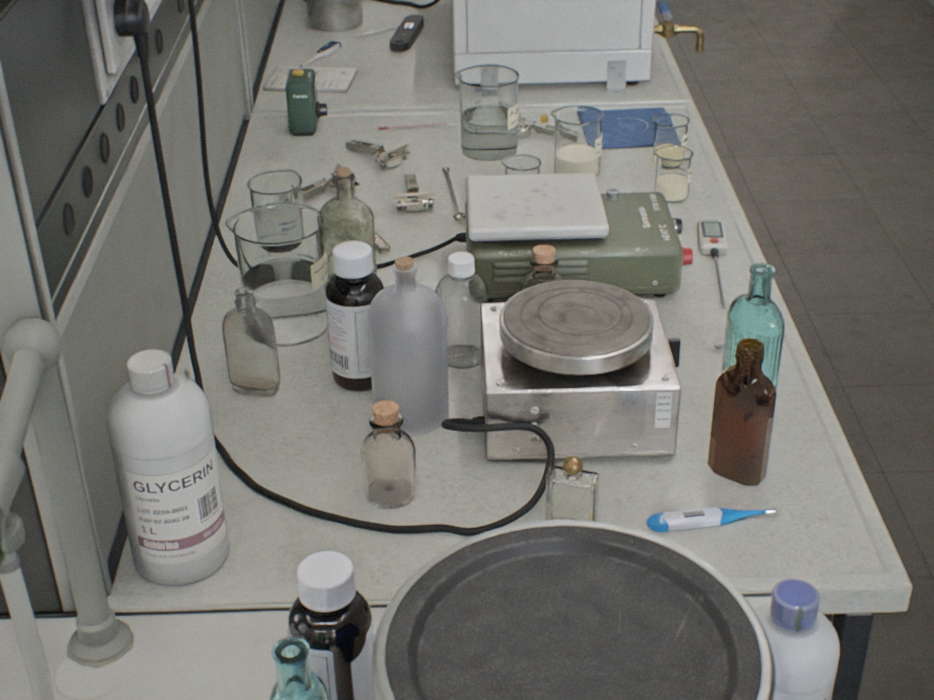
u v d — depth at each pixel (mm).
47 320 1074
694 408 1479
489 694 798
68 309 1132
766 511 1314
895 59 4946
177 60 1630
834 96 4645
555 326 1383
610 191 1760
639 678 807
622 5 2221
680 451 1412
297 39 2546
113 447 1178
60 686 1141
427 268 1764
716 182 1975
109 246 1295
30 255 1040
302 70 2123
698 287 1709
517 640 836
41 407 1030
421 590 864
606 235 1632
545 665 817
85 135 1218
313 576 1004
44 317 1071
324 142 2125
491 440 1375
